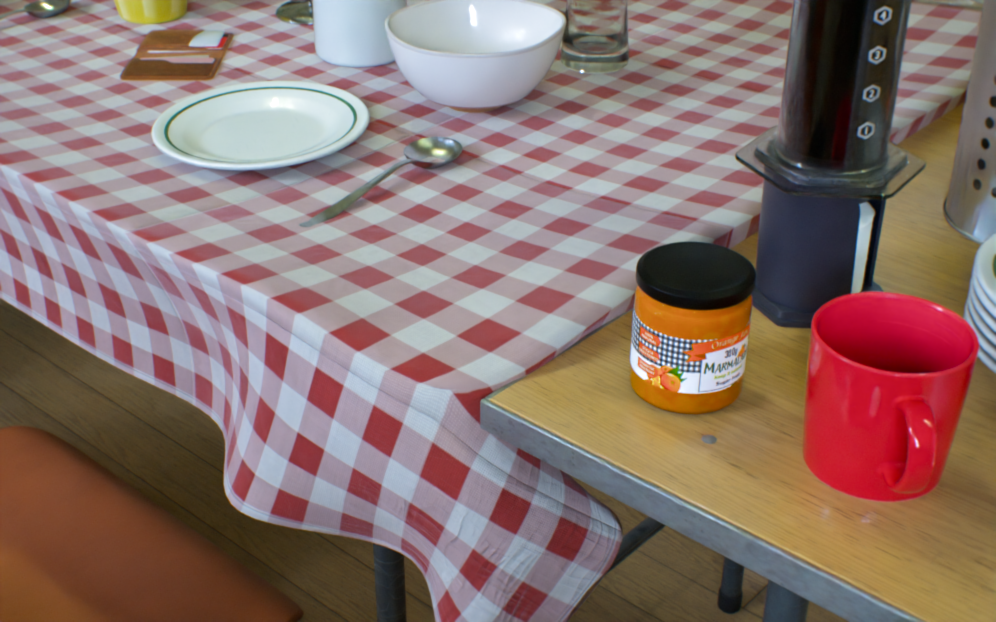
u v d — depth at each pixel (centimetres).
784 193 82.2
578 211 97.7
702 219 94.4
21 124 111.2
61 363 216.1
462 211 98.9
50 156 104.9
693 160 104.8
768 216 84.2
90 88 120.2
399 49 110.5
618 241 92.5
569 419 76.7
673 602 168.2
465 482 80.5
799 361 81.7
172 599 105.1
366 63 123.8
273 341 86.0
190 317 97.6
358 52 123.2
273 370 86.8
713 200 97.3
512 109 115.6
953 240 95.0
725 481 71.8
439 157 107.1
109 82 121.5
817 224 81.7
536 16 117.9
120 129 111.7
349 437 83.3
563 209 98.2
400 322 84.3
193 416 203.3
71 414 203.9
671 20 135.0
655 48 128.2
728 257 76.3
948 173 104.4
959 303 87.5
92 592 106.0
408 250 93.6
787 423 76.2
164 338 102.3
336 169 105.3
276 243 93.2
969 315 81.0
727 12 136.2
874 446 68.3
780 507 69.9
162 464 193.1
